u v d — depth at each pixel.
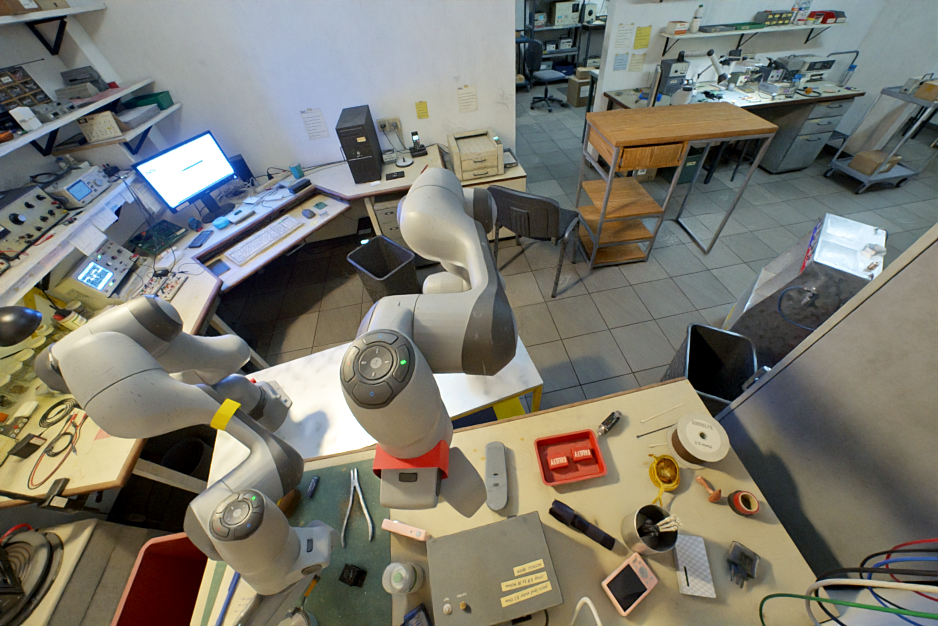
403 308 0.353
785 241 2.579
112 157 1.602
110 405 0.451
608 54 2.798
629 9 2.573
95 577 0.994
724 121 1.889
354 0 1.804
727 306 2.178
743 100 2.678
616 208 2.219
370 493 0.764
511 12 1.984
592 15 5.359
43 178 1.482
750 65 2.454
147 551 0.762
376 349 0.285
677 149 1.844
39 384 1.235
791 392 0.739
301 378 1.218
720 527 0.665
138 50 1.758
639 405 0.863
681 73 2.753
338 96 2.146
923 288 0.481
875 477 0.589
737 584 0.587
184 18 1.706
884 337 0.543
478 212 0.655
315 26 1.854
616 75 2.939
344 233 2.934
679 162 1.911
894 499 0.562
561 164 3.708
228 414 0.543
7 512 1.164
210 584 0.659
